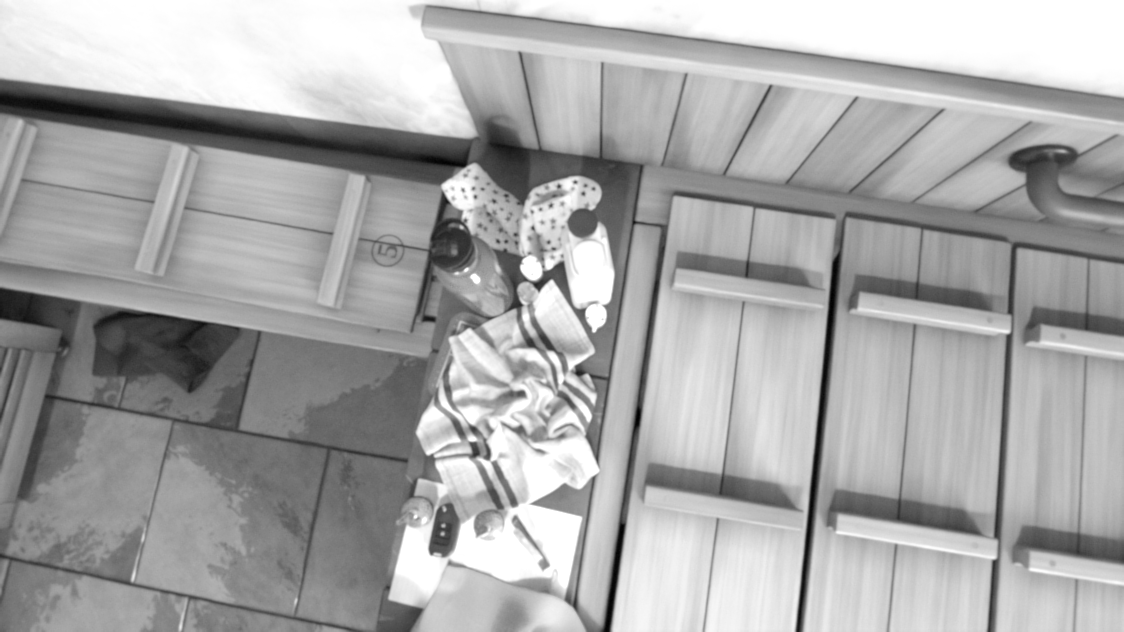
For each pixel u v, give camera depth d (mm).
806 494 843
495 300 817
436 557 860
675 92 719
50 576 1383
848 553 829
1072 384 853
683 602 826
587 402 863
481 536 768
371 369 1432
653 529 843
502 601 836
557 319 907
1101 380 853
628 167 942
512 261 925
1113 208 693
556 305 910
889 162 800
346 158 1069
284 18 717
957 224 910
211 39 792
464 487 873
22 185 1017
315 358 1442
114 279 1049
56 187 1014
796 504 842
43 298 1491
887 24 563
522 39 636
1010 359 865
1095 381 853
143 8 742
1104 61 559
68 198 1010
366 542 1370
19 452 1330
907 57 605
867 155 793
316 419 1419
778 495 844
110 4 744
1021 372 859
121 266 987
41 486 1417
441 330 912
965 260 887
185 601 1363
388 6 663
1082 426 847
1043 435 844
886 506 837
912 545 798
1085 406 849
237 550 1377
